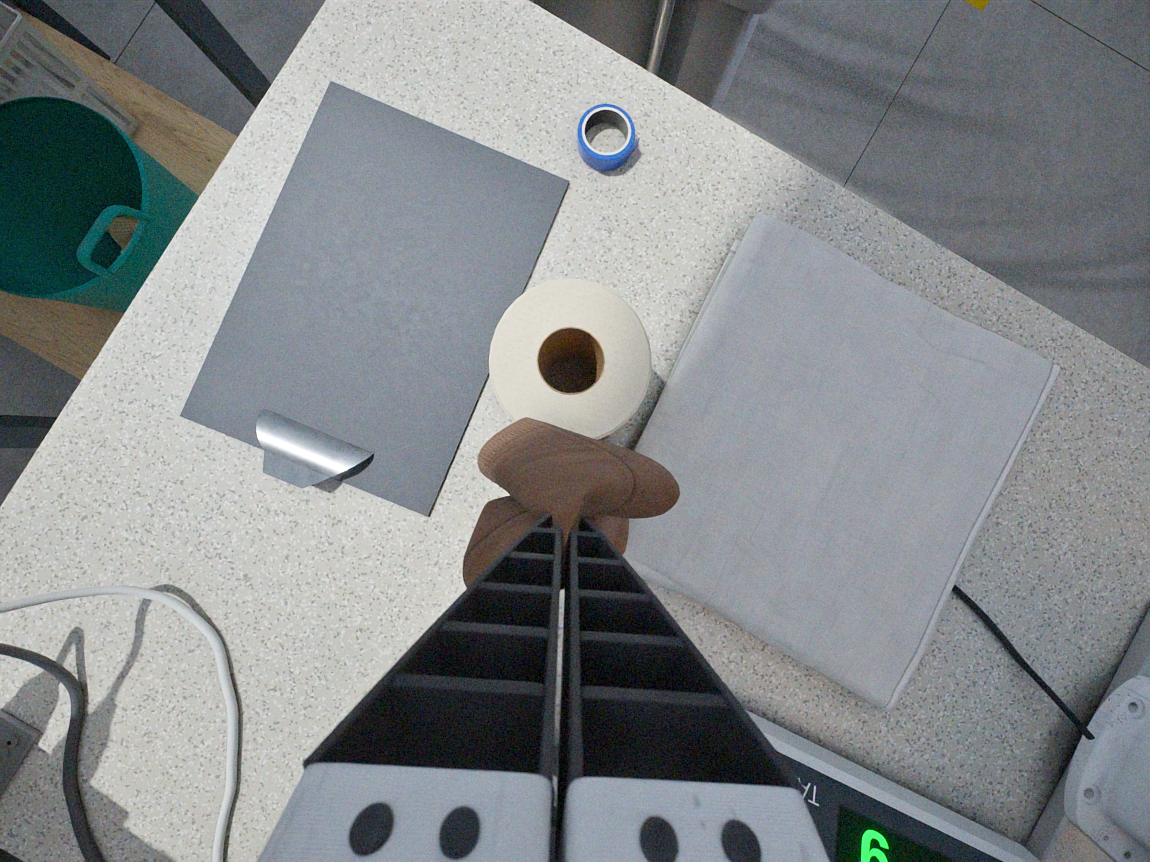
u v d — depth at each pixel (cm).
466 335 35.4
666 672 7.6
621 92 36.7
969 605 35.7
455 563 35.1
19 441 70.4
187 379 35.0
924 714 35.7
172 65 125.8
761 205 36.7
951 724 35.8
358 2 36.3
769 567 33.4
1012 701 36.0
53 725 33.9
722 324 33.8
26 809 33.6
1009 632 36.2
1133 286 131.7
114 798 33.8
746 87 130.3
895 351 34.7
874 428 34.4
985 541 36.3
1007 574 36.3
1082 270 131.4
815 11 131.6
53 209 90.9
